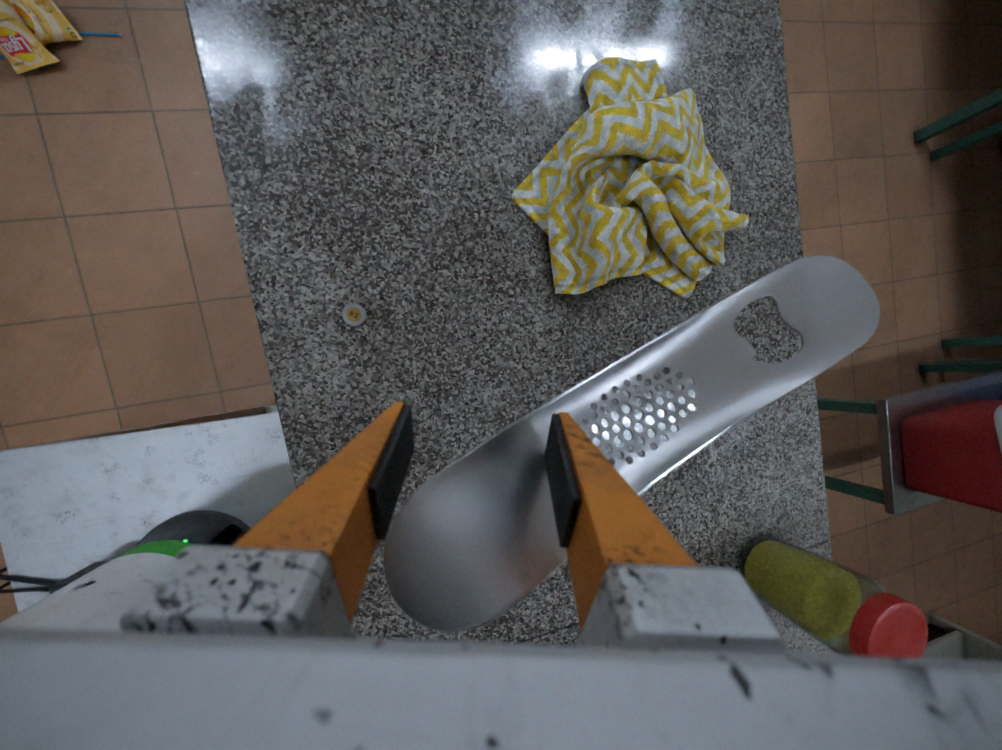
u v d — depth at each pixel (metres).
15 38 0.935
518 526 0.090
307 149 0.324
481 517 0.086
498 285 0.366
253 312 1.135
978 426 1.004
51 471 0.427
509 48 0.356
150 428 0.615
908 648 0.322
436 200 0.349
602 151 0.333
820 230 1.563
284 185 0.322
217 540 0.439
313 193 0.327
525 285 0.372
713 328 0.123
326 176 0.329
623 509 0.066
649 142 0.336
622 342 0.397
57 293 1.031
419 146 0.344
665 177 0.371
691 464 0.424
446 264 0.354
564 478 0.078
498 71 0.355
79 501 0.434
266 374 1.152
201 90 1.076
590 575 0.062
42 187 1.012
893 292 1.666
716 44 0.402
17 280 1.011
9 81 0.985
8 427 1.024
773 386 0.117
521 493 0.095
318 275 0.332
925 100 1.645
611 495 0.069
